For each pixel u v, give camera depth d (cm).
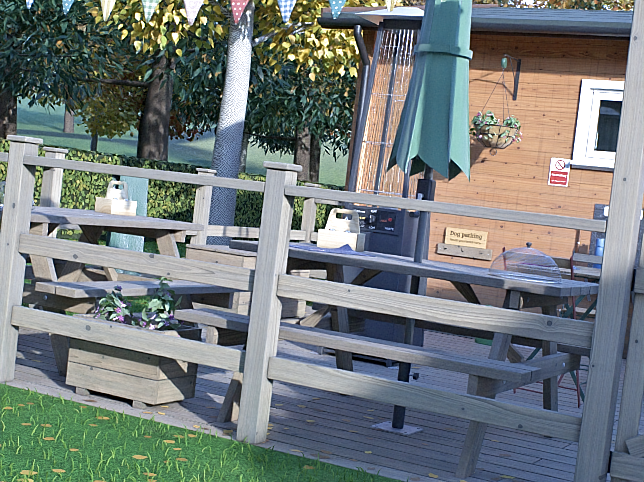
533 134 921.5
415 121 482.0
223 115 1295.1
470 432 425.8
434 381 650.5
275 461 412.1
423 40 487.8
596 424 372.9
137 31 1328.4
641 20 368.8
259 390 433.6
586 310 681.8
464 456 422.3
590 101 900.7
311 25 1344.7
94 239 625.3
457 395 399.0
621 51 889.3
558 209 910.4
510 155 930.2
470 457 422.0
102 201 642.3
